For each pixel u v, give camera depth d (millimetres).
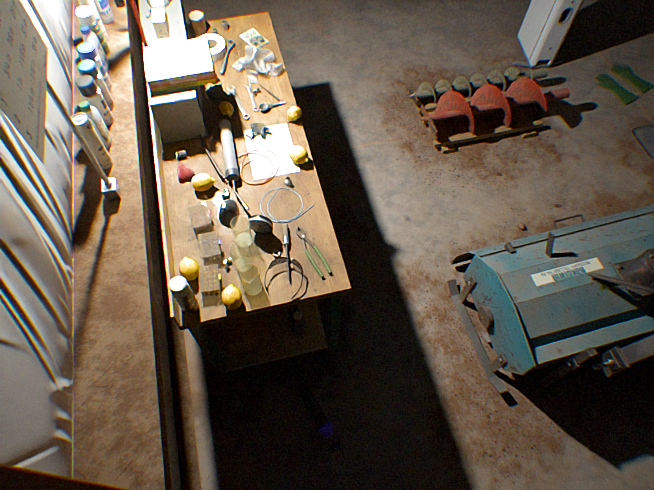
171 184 2208
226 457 2489
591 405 2615
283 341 2599
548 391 2641
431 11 4213
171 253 2009
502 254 2550
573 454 2497
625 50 3975
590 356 2181
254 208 2145
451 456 2492
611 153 3454
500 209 3223
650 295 2399
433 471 2459
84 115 1666
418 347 2769
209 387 2660
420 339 2792
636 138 3515
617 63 3900
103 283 1617
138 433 1390
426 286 2953
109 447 1371
